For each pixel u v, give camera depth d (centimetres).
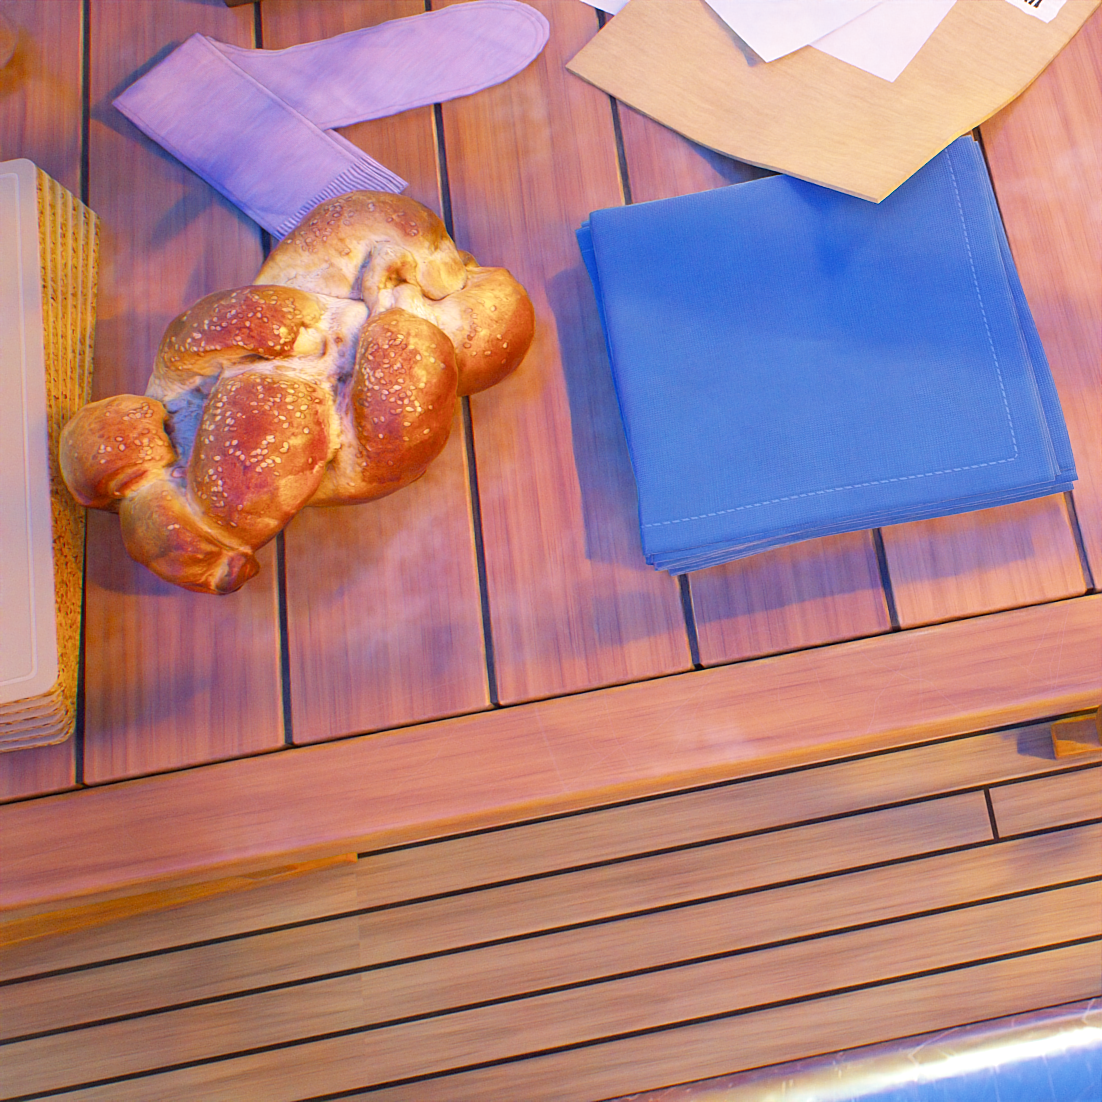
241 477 65.3
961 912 135.2
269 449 65.4
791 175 75.3
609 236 74.1
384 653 68.7
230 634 69.2
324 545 70.7
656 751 66.8
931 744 140.9
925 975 133.3
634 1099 22.4
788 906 135.6
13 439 69.0
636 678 68.3
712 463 69.8
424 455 68.9
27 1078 131.0
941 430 70.3
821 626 69.0
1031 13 81.2
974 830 137.9
